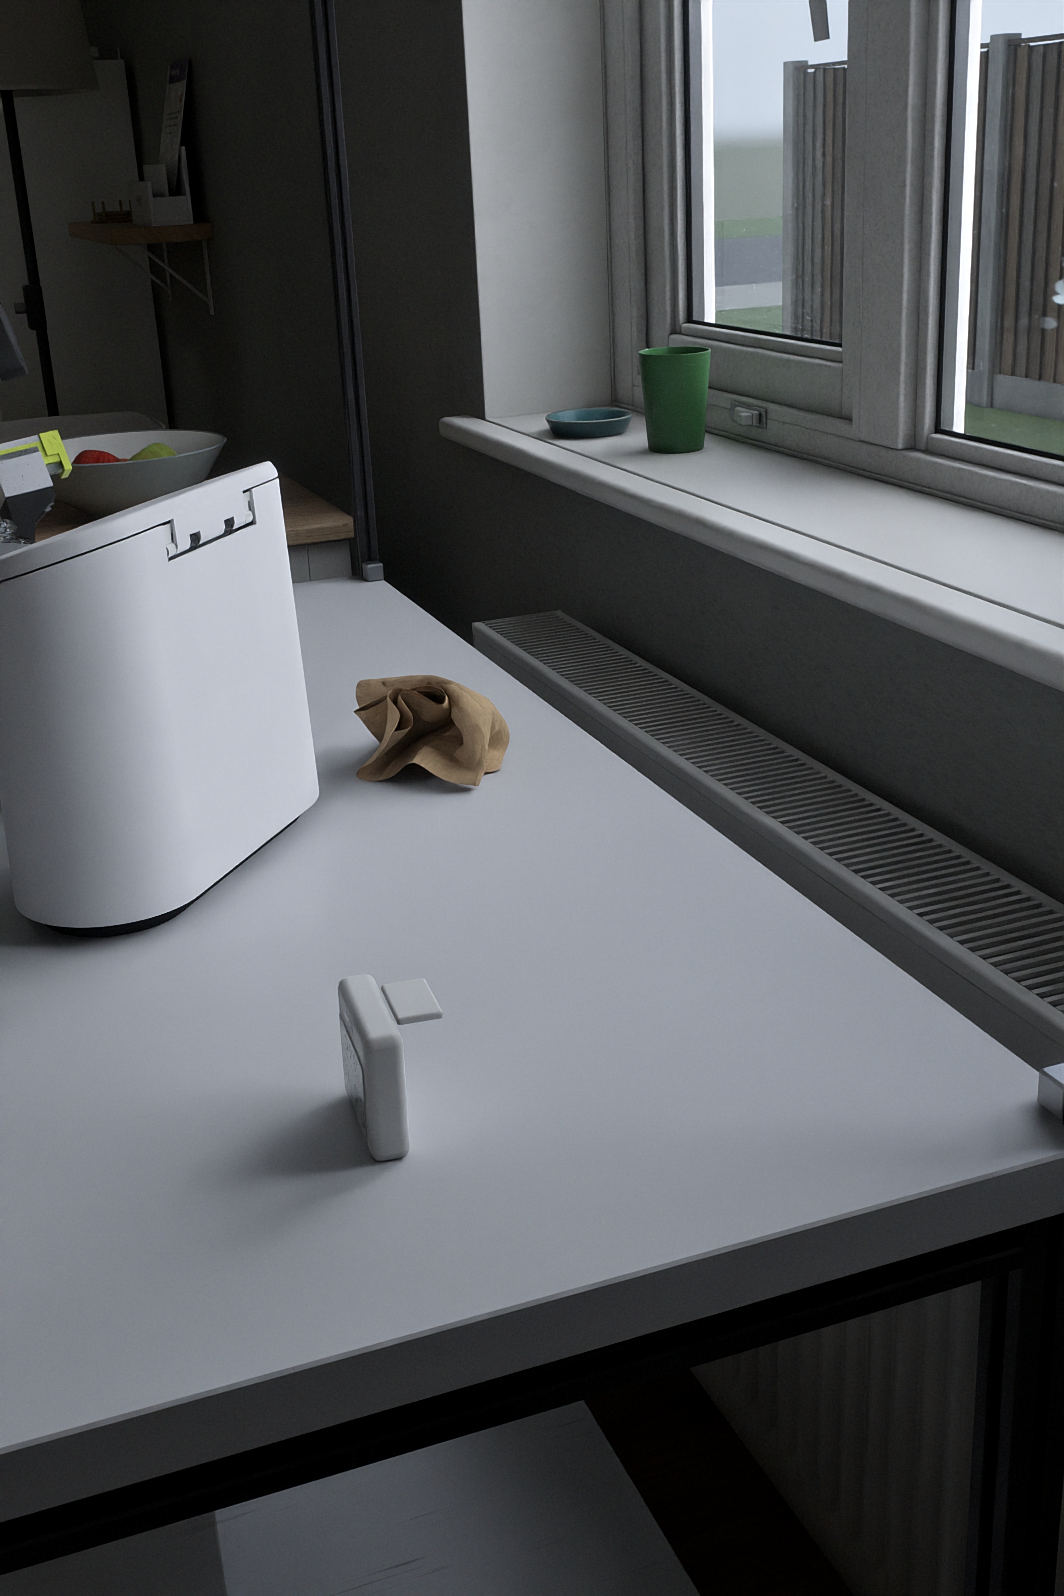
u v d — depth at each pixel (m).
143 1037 0.865
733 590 1.503
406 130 2.128
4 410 3.977
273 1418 0.625
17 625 0.907
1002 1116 0.757
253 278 3.076
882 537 1.337
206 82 3.163
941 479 1.471
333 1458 0.654
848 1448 1.279
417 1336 0.637
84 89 3.329
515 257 1.989
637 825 1.102
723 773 1.333
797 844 1.189
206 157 3.277
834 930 0.943
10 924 1.003
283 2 2.565
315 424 2.829
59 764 0.930
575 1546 1.291
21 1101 0.811
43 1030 0.877
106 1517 0.627
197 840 0.992
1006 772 1.166
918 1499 1.187
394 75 2.135
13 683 0.921
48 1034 0.872
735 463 1.674
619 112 1.939
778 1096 0.782
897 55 1.426
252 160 2.927
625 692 1.545
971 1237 0.724
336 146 1.643
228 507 1.007
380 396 2.440
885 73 1.446
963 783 1.217
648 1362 0.695
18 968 0.947
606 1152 0.746
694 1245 0.680
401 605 1.672
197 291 3.447
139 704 0.936
